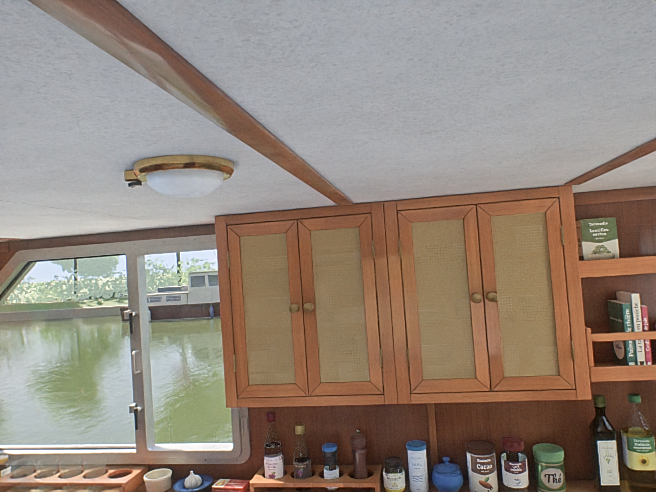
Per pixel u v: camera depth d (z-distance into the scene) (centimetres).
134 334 179.0
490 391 138.4
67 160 70.0
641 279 154.4
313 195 122.8
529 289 137.6
